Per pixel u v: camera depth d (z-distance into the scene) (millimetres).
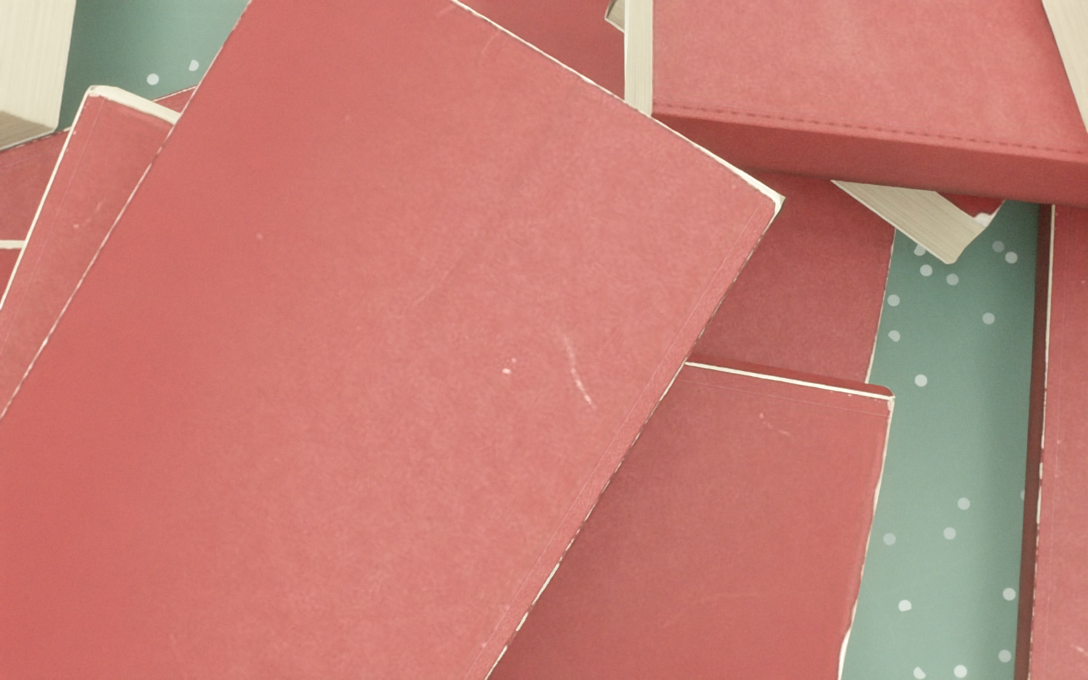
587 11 694
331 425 515
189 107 510
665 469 566
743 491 566
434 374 513
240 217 512
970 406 687
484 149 510
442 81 509
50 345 515
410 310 513
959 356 691
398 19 508
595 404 513
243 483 516
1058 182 604
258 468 516
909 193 652
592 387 513
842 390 564
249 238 512
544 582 516
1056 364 663
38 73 635
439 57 508
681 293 511
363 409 514
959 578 674
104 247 513
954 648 669
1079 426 658
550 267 511
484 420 514
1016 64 599
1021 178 602
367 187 511
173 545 517
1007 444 684
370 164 510
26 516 518
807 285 671
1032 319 693
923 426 686
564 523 515
